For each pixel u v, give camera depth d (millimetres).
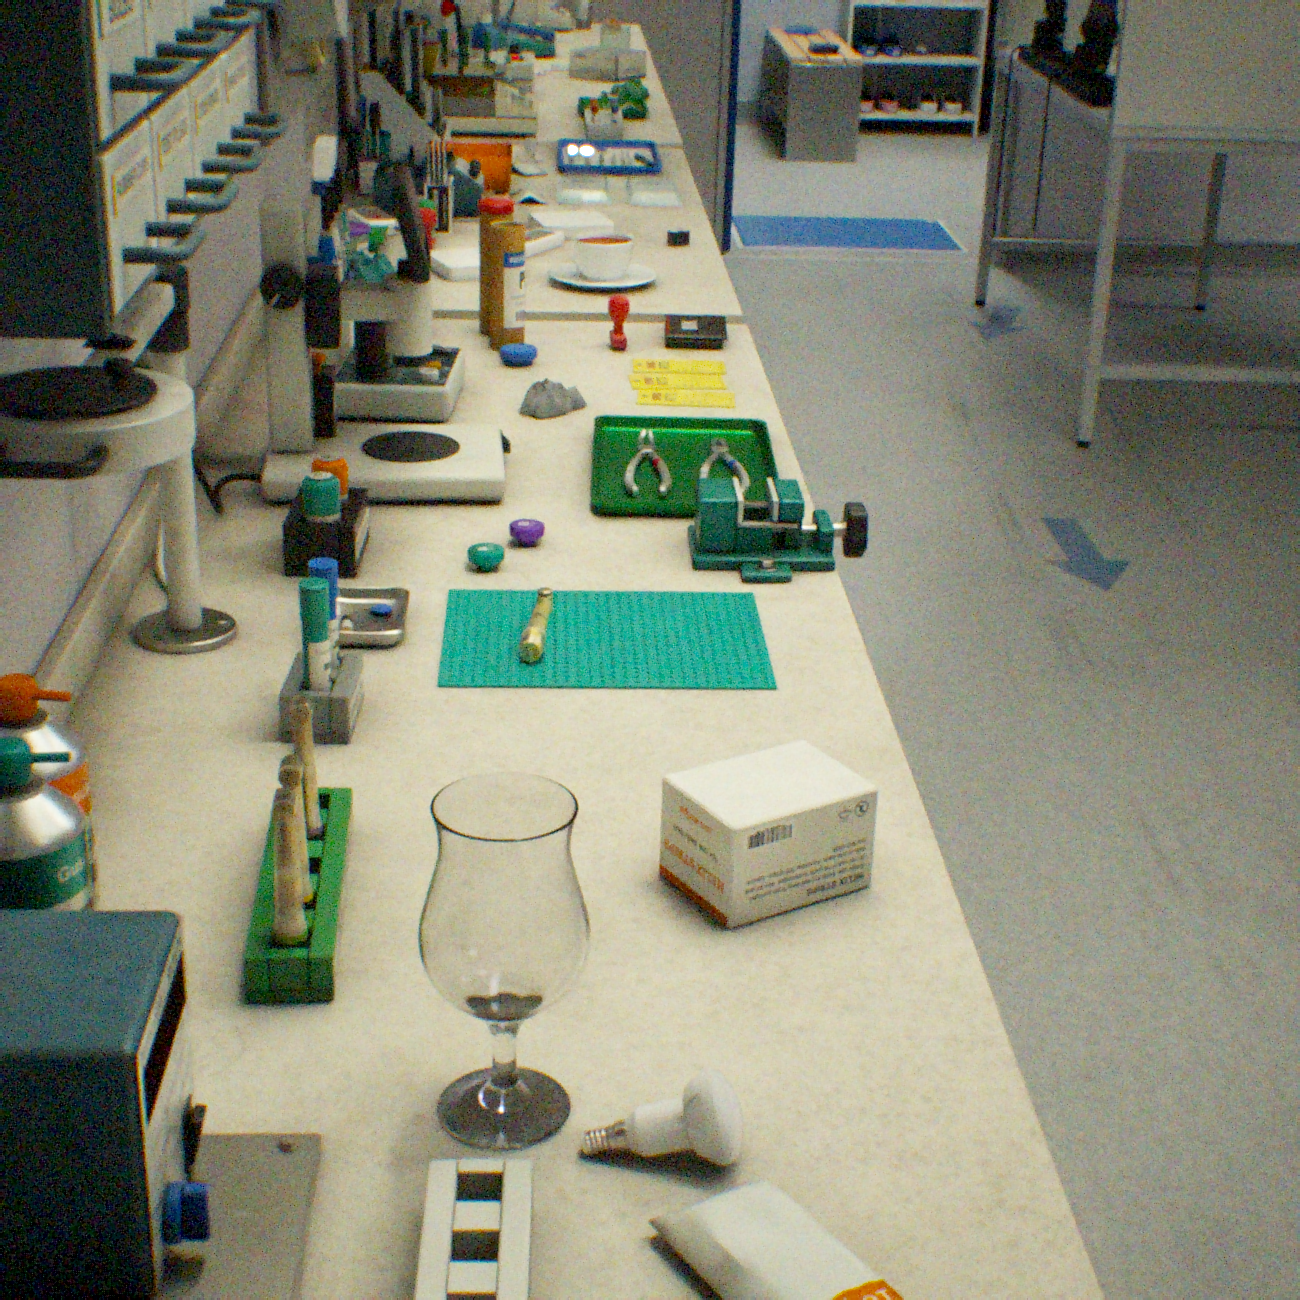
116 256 978
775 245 7386
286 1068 1090
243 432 2132
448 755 1444
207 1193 921
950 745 3573
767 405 2282
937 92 10069
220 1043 1110
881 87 10047
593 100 4033
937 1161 1033
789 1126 1056
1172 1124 2571
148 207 1056
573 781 1412
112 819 1342
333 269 1921
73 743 1075
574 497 1970
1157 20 4789
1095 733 3636
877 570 4361
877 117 9798
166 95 1135
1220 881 3152
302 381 1938
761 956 1209
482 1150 1030
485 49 4247
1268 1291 2289
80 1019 871
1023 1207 1001
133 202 1017
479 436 2036
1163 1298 2273
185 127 1161
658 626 1669
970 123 9926
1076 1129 2556
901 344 6141
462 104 3889
